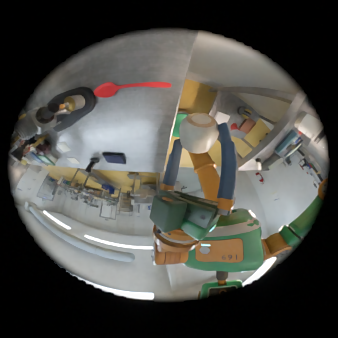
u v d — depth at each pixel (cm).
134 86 7.2
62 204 218.2
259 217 92.9
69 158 20.4
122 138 18.2
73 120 8.3
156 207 6.4
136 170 34.1
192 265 6.7
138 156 25.6
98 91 5.8
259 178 144.7
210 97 55.1
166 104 11.8
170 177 11.8
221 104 45.6
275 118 27.0
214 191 33.3
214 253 7.6
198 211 5.3
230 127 67.1
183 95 56.3
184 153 144.7
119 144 19.9
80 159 22.8
